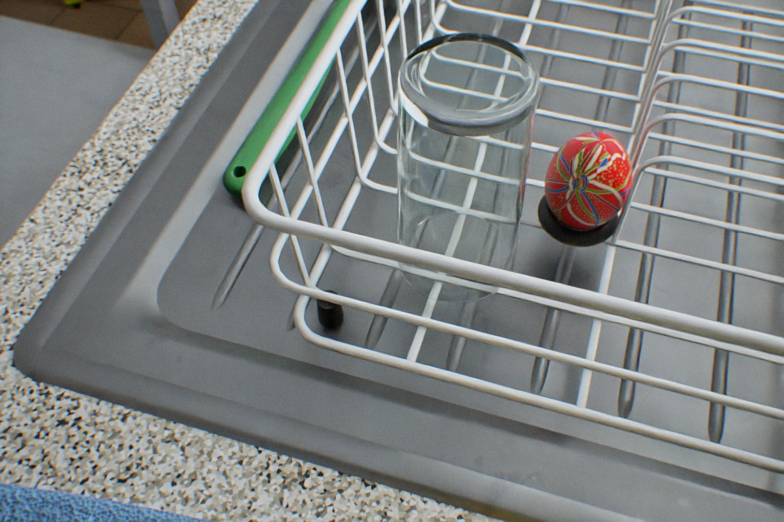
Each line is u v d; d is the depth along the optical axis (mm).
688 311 418
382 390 386
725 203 465
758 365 398
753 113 512
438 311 418
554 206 394
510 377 394
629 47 553
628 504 349
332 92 520
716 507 348
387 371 396
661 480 355
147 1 1429
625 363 397
